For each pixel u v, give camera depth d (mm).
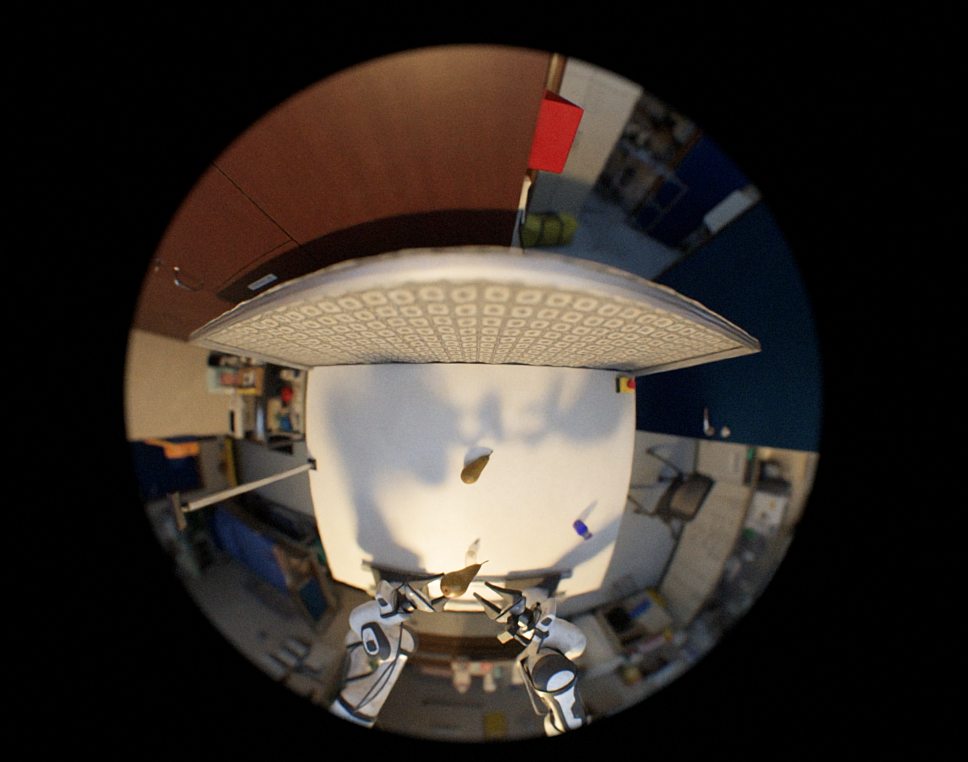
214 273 180
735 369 415
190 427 426
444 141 122
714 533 908
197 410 488
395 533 694
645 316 254
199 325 328
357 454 718
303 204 161
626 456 708
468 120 93
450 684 686
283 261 271
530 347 527
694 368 670
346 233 261
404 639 238
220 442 1297
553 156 191
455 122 96
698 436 631
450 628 1138
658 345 370
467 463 714
